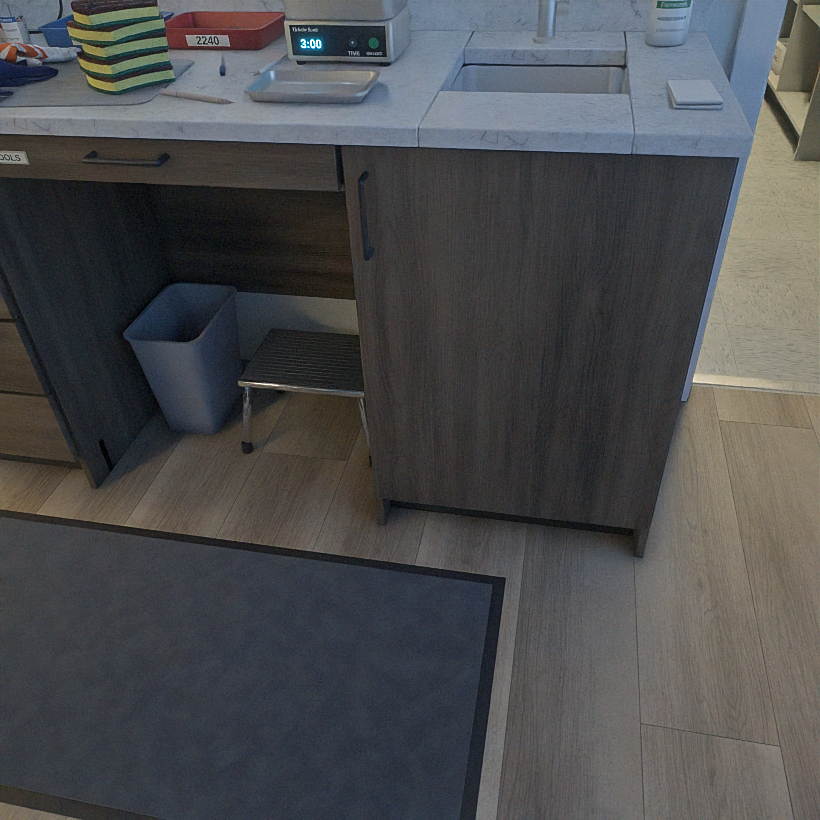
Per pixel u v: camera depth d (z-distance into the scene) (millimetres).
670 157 1029
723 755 1235
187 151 1169
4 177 1399
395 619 1463
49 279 1550
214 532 1669
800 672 1347
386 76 1265
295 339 1877
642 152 1013
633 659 1380
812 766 1215
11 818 1199
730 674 1349
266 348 1852
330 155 1126
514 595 1503
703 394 1991
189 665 1400
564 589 1510
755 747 1243
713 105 1058
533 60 1391
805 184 3050
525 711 1309
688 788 1196
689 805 1175
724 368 2079
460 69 1401
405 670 1375
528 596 1500
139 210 1854
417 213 1157
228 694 1351
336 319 2049
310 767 1241
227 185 1193
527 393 1332
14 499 1777
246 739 1283
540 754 1248
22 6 1659
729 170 1024
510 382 1324
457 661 1385
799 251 2600
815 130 3167
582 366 1273
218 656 1413
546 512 1510
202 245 1950
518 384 1324
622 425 1334
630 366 1254
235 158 1160
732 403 1957
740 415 1917
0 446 1733
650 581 1518
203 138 1129
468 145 1055
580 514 1494
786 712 1289
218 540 1648
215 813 1188
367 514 1694
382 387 1391
